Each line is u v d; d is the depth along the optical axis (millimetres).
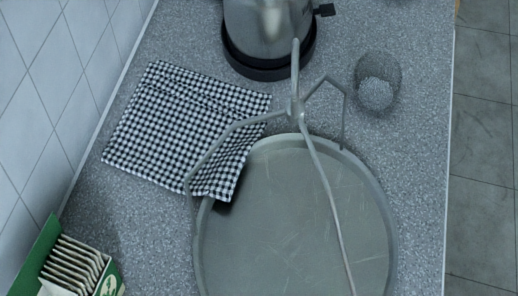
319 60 961
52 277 663
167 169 853
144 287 757
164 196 833
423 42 967
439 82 916
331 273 745
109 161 864
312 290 734
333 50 971
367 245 763
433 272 740
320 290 733
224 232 789
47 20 733
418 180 818
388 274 734
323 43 982
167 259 777
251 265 759
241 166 816
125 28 960
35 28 710
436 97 899
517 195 1845
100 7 865
